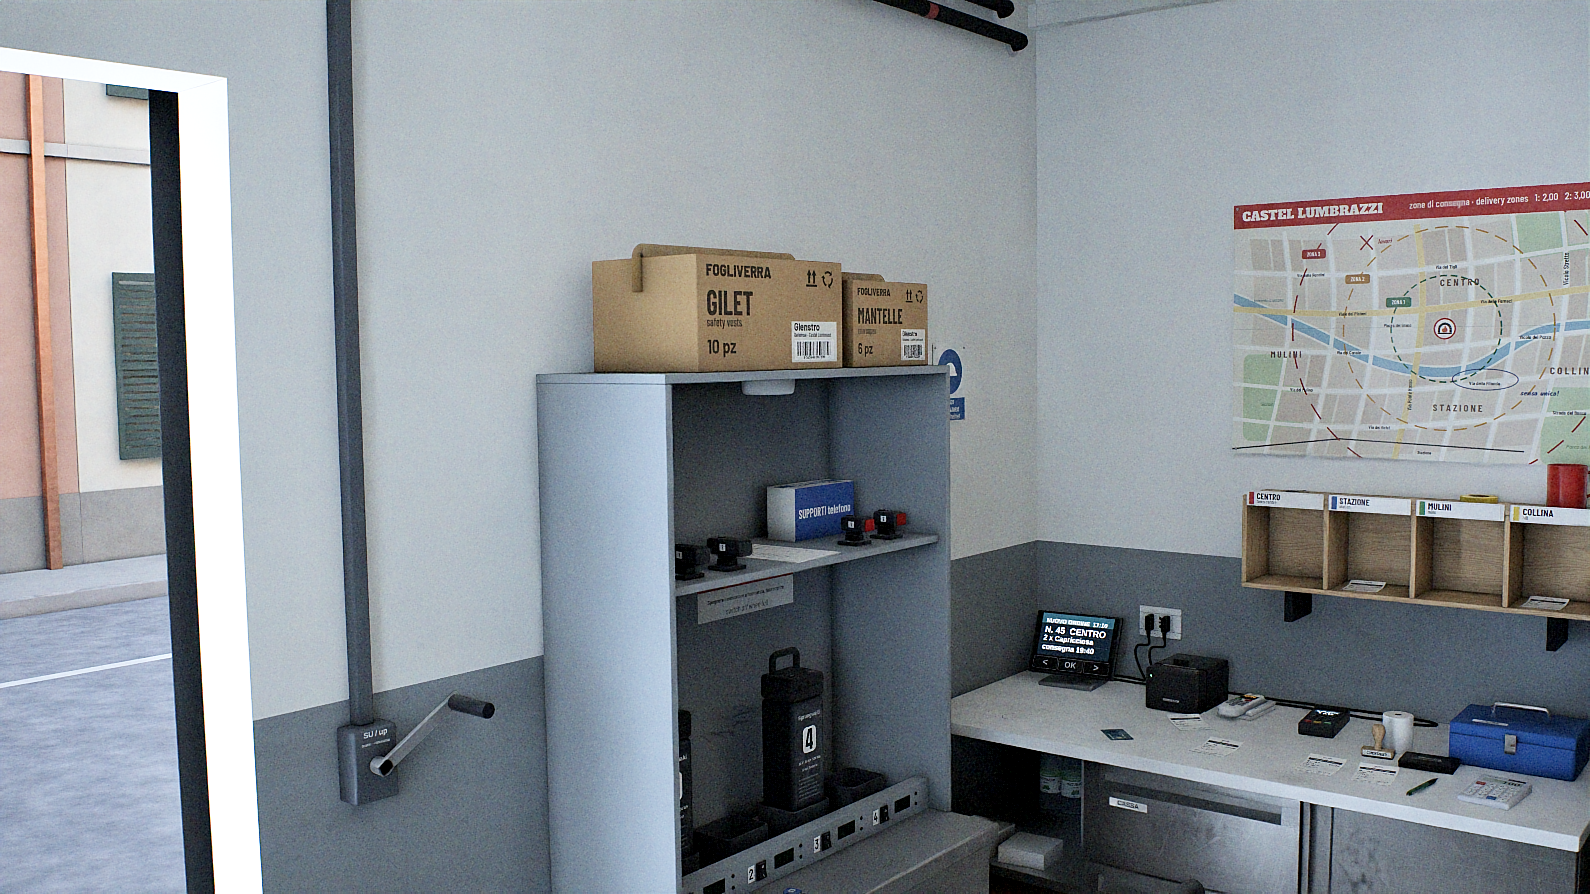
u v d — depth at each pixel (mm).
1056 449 3782
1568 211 2922
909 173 3293
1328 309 3271
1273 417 3375
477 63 2301
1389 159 3169
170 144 2174
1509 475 3048
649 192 2626
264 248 2015
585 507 2354
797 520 2802
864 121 3147
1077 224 3696
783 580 2949
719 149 2773
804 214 2991
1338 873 2713
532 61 2392
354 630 2129
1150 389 3593
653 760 2288
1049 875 3207
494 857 2391
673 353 2336
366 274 2152
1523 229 2983
